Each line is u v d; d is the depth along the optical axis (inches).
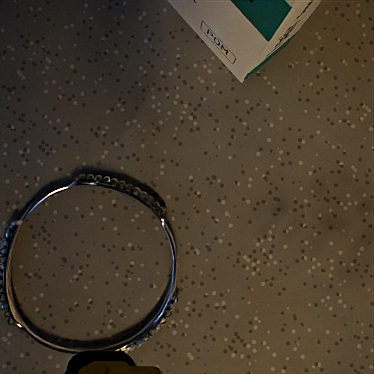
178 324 7.39
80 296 7.33
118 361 3.64
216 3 6.06
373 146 7.68
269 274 7.50
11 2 7.47
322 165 7.62
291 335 7.47
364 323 7.55
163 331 7.38
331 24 7.74
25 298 7.28
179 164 7.50
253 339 7.45
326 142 7.64
